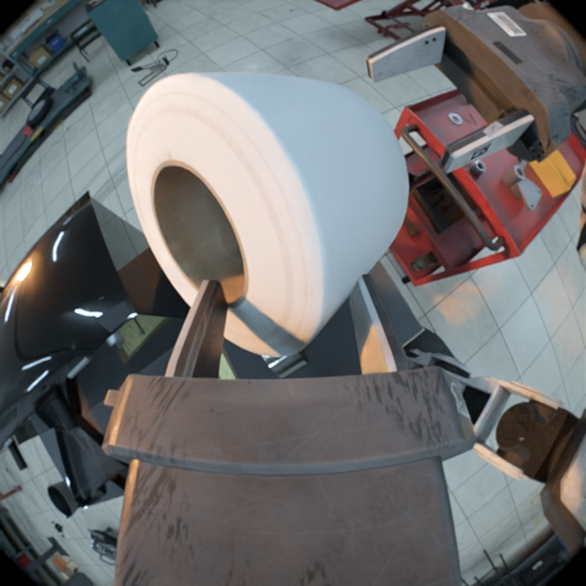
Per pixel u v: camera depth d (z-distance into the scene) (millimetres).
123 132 1561
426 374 60
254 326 126
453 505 1152
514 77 70
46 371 211
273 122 61
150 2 1904
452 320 1284
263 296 105
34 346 197
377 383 60
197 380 62
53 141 1658
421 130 542
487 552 1043
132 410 55
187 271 152
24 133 1411
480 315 1273
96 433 473
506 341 1243
